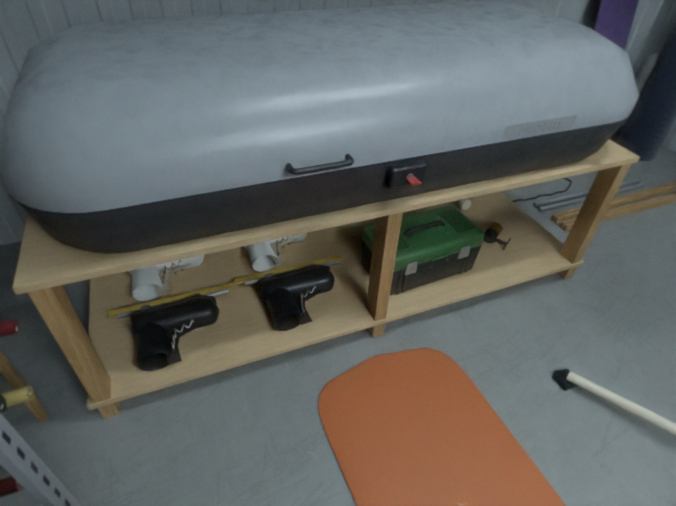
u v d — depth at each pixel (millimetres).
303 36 1170
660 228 2110
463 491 1167
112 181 860
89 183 848
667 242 2030
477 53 1137
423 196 1242
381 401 1356
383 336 1561
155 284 1494
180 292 1565
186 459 1216
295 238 1744
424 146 1087
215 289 1511
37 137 834
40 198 855
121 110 861
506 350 1534
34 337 1504
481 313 1660
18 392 963
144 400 1344
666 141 2742
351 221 1165
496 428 1304
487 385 1426
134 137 862
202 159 909
